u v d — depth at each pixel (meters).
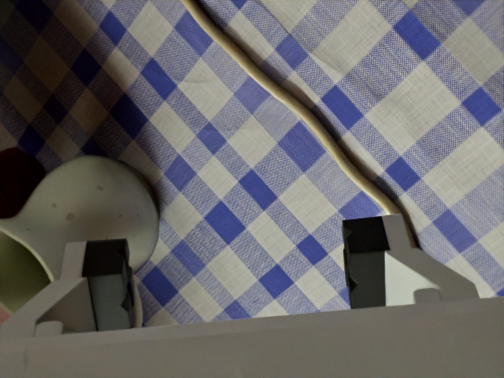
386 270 0.268
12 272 0.597
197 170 0.590
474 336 0.224
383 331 0.227
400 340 0.225
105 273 0.267
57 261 0.557
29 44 0.618
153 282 0.650
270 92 0.533
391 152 0.517
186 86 0.569
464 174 0.501
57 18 0.597
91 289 0.268
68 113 0.626
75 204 0.577
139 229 0.591
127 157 0.615
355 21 0.497
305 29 0.513
